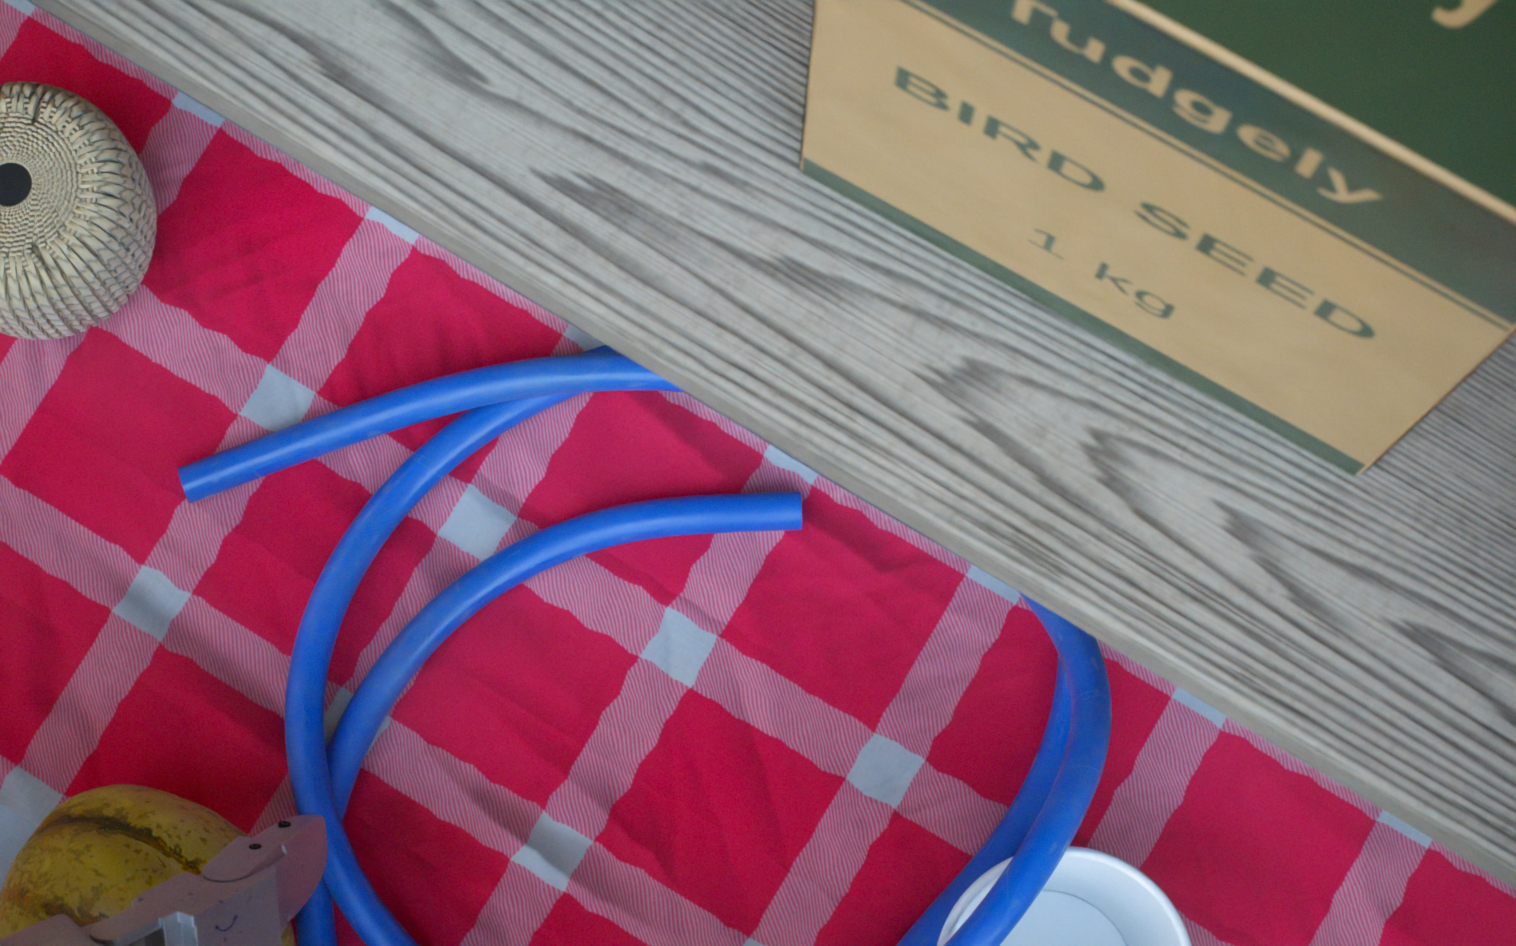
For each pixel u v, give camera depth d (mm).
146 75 1124
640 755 1085
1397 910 1077
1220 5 504
